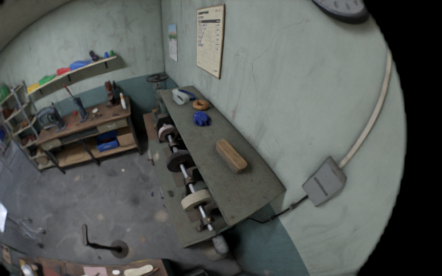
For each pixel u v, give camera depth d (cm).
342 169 20.2
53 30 88.8
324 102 24.6
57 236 104.4
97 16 109.6
